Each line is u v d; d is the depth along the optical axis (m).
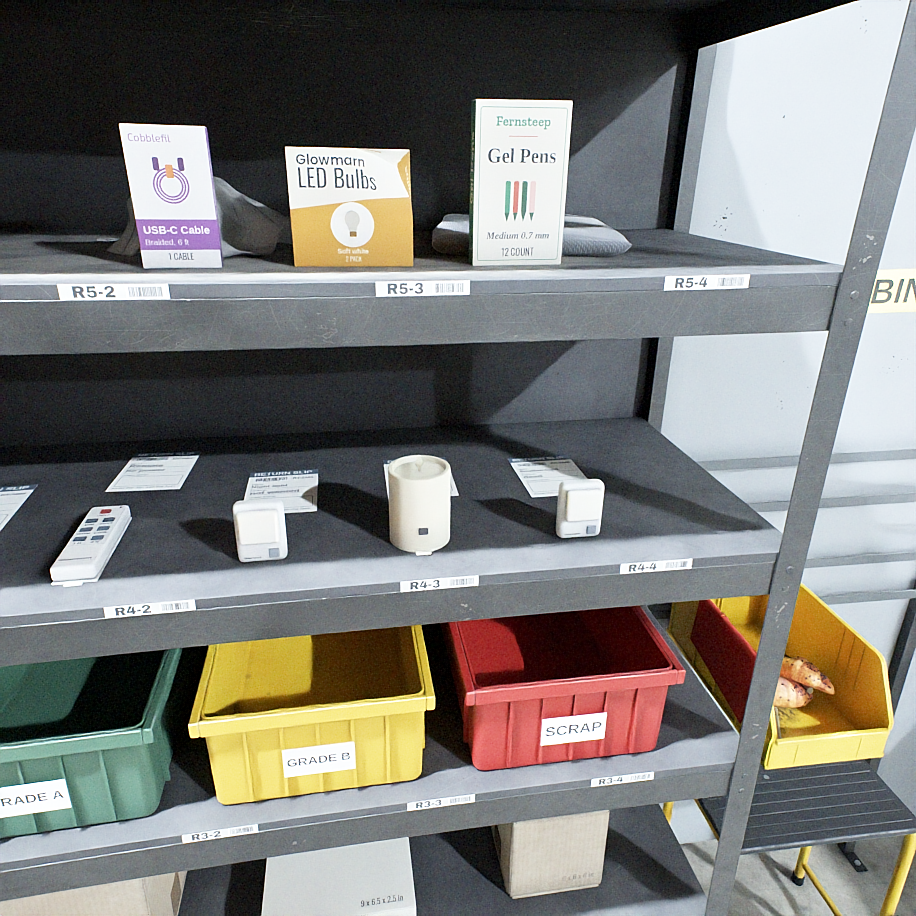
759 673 0.930
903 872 1.505
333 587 0.780
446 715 1.066
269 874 1.126
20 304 0.618
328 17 0.990
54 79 0.966
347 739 0.904
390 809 0.924
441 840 1.254
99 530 0.849
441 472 0.845
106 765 0.857
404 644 1.137
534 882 1.155
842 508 1.528
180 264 0.713
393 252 0.740
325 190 0.711
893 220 1.291
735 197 1.227
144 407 1.153
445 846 1.244
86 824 0.890
